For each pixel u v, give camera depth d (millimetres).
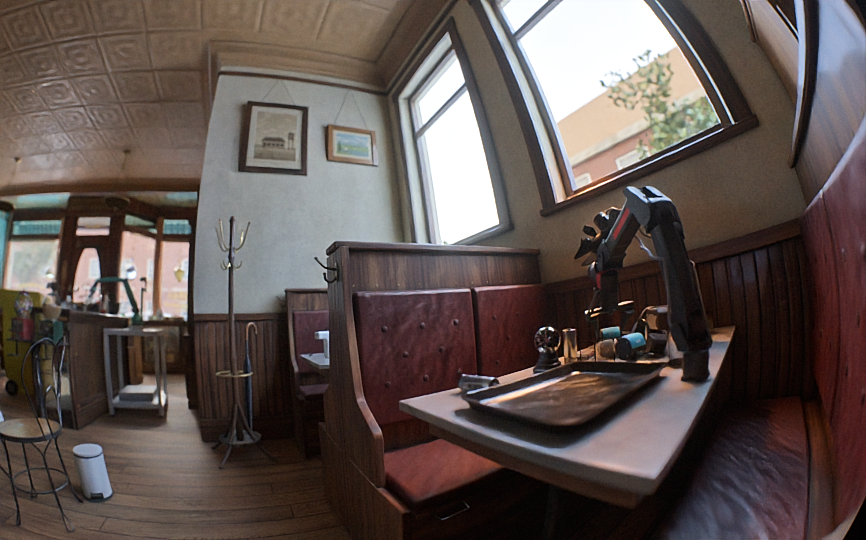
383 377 1061
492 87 1836
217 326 2314
